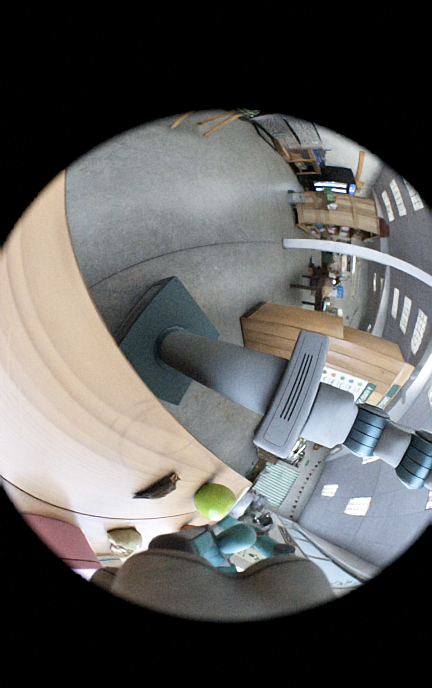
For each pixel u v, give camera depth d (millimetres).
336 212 1346
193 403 1353
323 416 255
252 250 1343
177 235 687
